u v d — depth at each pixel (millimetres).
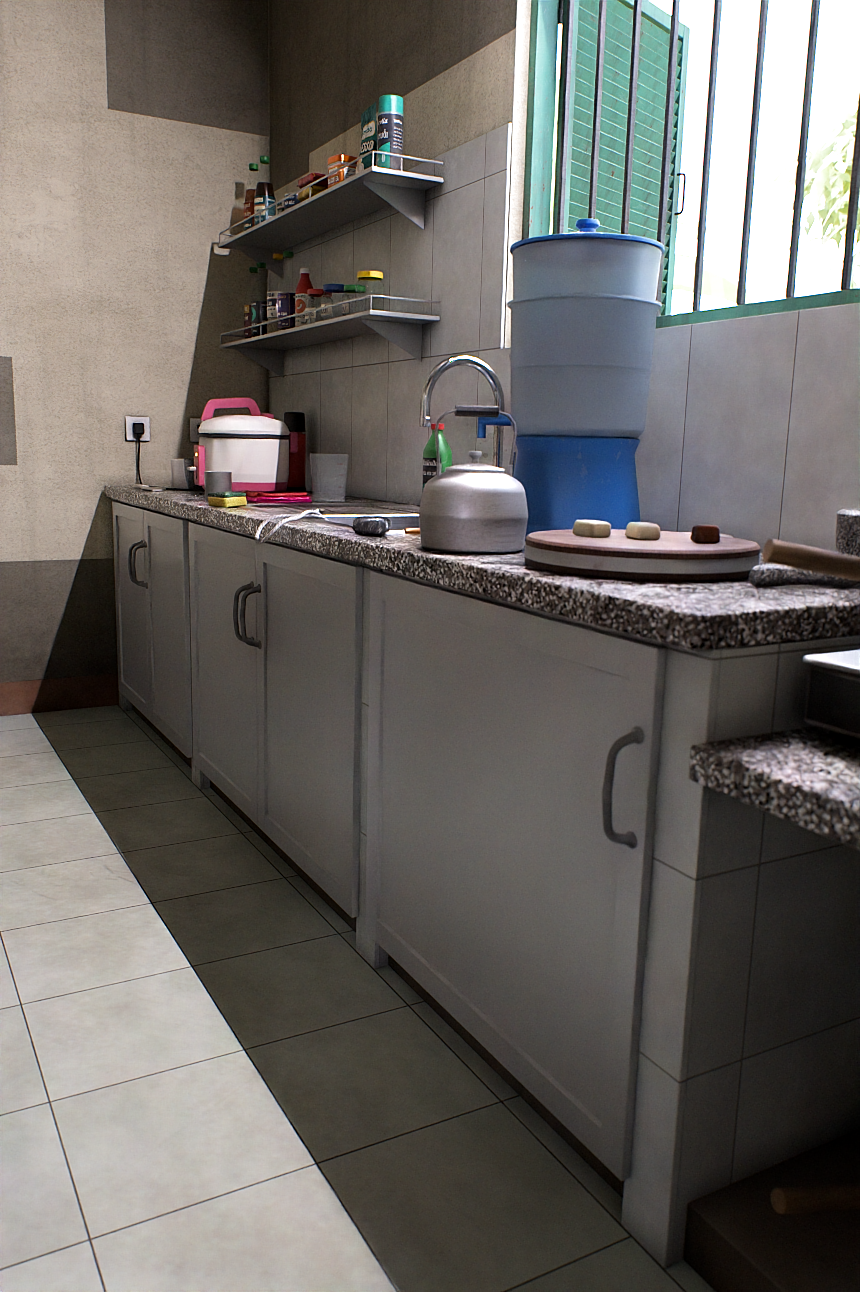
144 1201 1325
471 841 1556
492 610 1443
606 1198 1351
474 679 1515
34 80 3291
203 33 3508
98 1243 1255
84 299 3478
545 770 1370
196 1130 1464
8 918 2091
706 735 1109
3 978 1860
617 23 2481
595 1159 1394
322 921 2111
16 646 3573
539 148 2377
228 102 3588
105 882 2271
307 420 3529
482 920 1544
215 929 2066
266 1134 1459
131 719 3591
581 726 1293
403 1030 1726
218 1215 1305
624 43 2517
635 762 1193
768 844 1189
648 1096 1238
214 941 2016
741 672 1117
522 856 1434
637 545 1371
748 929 1199
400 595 1688
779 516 1748
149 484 3692
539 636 1347
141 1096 1536
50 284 3420
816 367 1660
